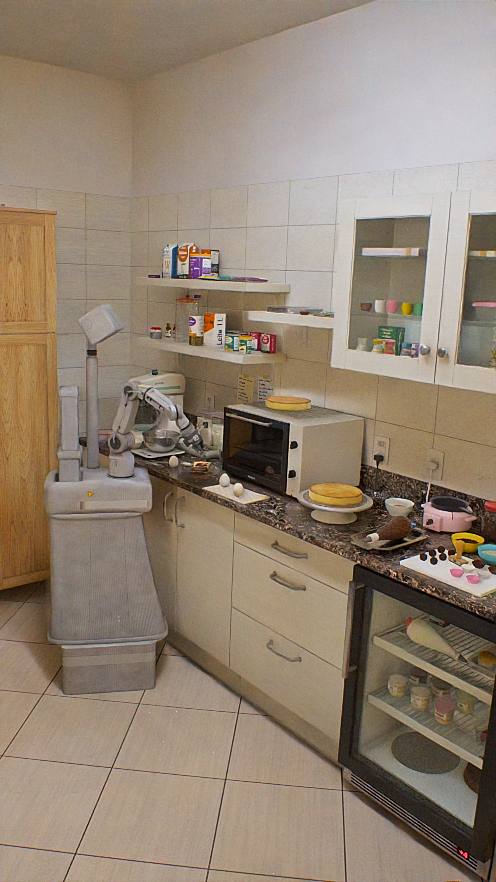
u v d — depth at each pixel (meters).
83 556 3.002
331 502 2.607
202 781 2.578
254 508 2.784
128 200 4.298
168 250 3.697
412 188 2.762
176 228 3.983
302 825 2.383
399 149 2.788
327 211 3.112
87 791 2.499
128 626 3.093
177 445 3.650
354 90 2.922
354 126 2.945
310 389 3.319
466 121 2.551
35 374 3.649
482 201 2.202
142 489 3.007
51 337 3.656
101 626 3.068
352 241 2.621
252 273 3.537
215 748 2.766
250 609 2.896
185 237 3.928
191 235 3.884
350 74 2.928
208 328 3.473
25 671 3.240
